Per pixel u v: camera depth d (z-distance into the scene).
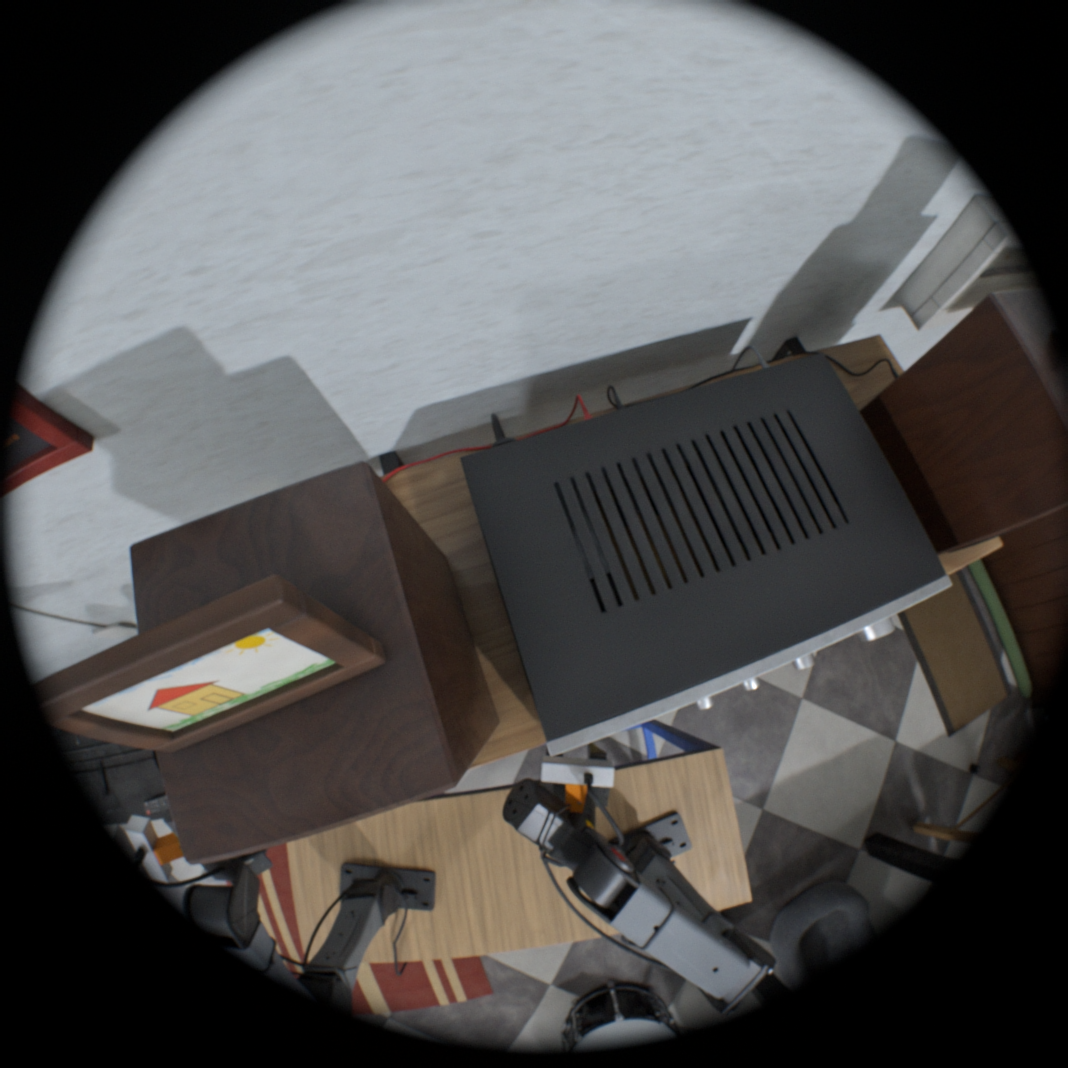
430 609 0.320
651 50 0.253
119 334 0.307
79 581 0.615
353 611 0.251
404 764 0.227
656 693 0.389
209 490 0.538
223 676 0.190
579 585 0.417
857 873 1.503
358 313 0.381
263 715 0.233
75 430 0.358
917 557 0.429
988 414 0.378
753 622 0.409
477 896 0.836
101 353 0.313
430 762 0.228
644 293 0.478
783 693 1.723
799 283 0.544
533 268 0.400
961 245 0.503
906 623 1.803
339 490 0.274
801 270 0.520
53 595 0.620
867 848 1.526
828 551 0.430
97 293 0.269
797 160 0.365
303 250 0.310
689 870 0.854
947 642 1.777
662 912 0.479
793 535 0.435
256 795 0.220
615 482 0.450
